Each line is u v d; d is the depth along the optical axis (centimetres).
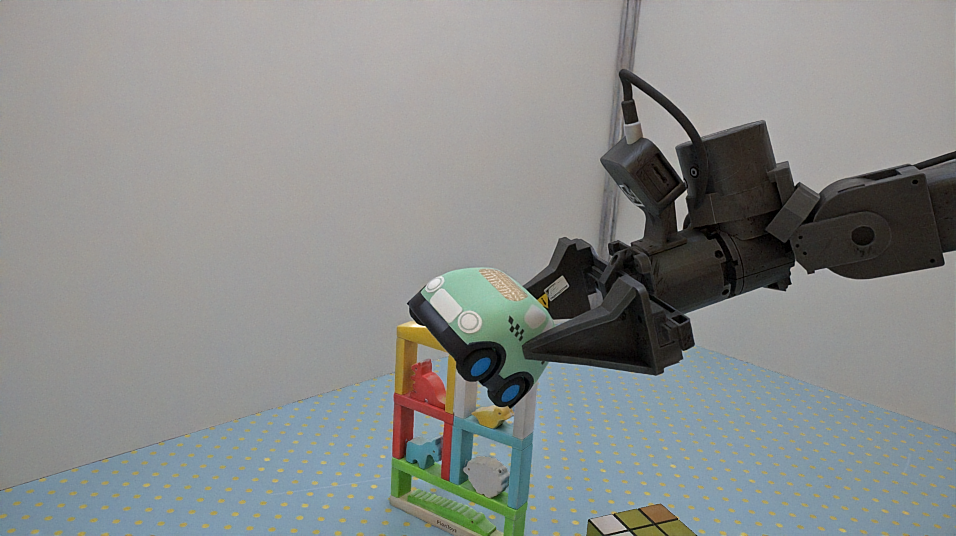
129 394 79.5
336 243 93.0
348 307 96.5
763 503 78.1
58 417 75.2
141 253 77.0
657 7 118.4
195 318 82.6
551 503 75.7
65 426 75.8
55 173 70.0
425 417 92.0
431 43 96.1
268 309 88.5
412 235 101.2
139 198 75.6
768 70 107.2
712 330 119.3
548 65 111.9
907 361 99.7
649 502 76.9
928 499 81.1
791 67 104.9
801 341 109.3
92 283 74.4
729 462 85.8
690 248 51.9
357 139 91.7
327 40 85.9
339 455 82.3
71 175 71.0
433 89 98.0
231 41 78.4
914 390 99.6
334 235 92.5
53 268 71.7
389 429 88.6
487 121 105.9
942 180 47.4
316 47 85.1
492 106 105.9
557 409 96.2
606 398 100.3
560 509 74.8
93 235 73.5
